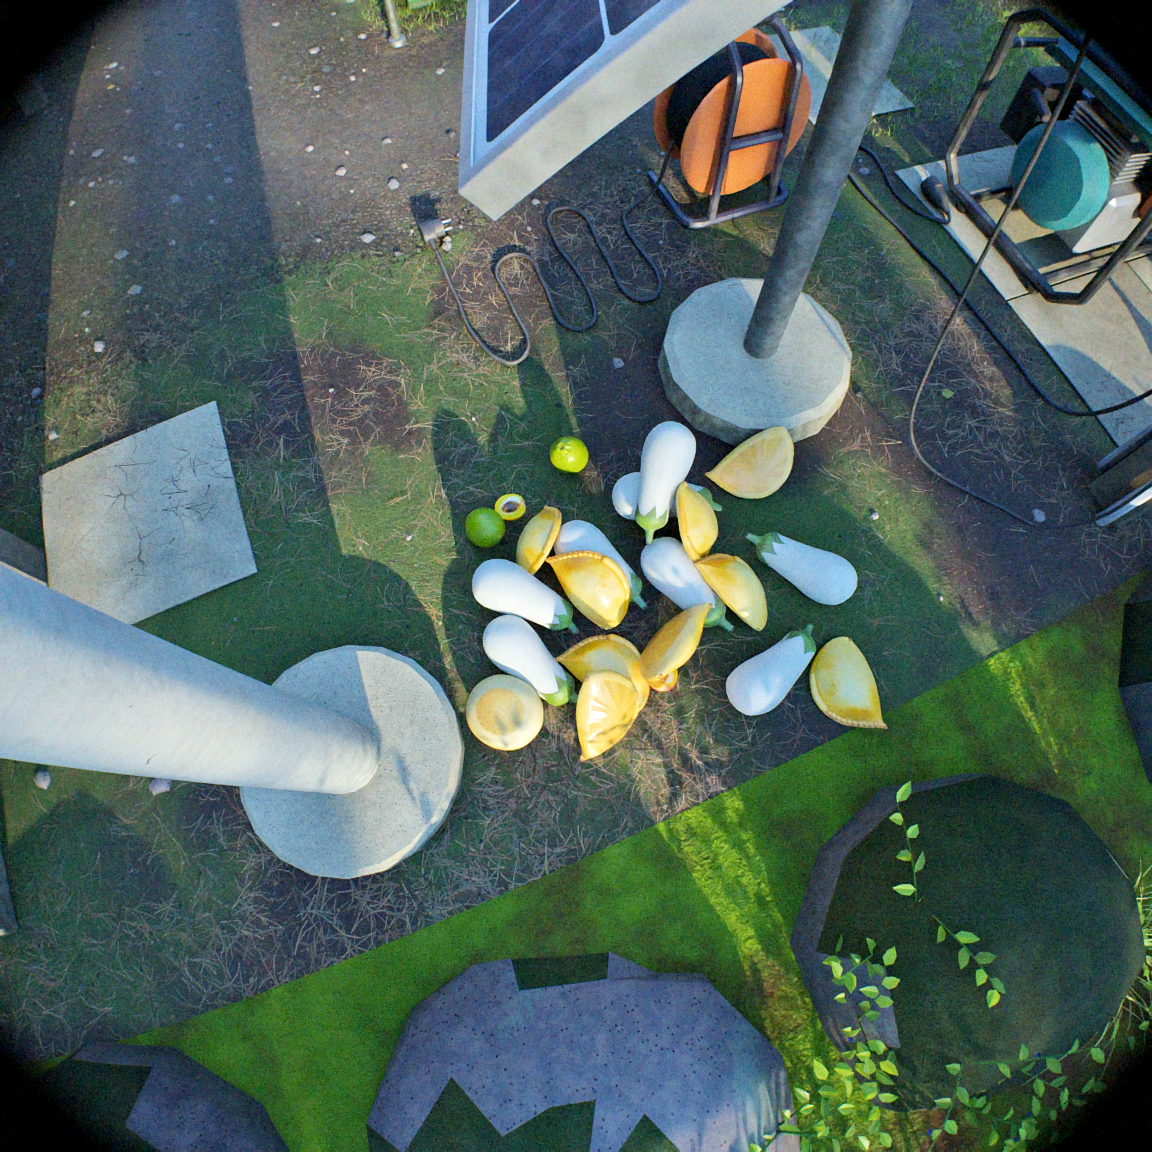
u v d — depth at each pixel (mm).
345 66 1478
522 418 1112
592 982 792
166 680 411
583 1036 732
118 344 1184
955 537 1032
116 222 1305
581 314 1187
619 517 1048
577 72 362
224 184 1333
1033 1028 616
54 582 1008
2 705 282
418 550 1030
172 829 885
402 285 1216
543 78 386
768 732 930
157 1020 796
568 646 975
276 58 1504
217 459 1083
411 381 1139
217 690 477
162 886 858
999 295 1210
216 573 1012
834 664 930
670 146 1169
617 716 896
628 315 1185
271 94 1446
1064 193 1077
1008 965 639
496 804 899
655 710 942
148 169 1365
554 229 1262
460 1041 736
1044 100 992
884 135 1375
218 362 1161
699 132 1088
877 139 1369
